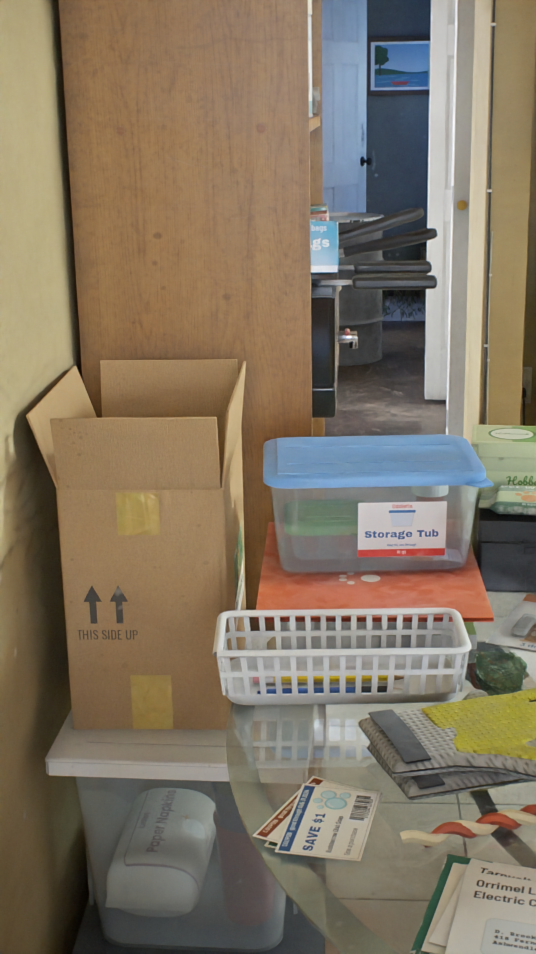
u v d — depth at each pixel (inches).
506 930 33.15
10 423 54.13
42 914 59.76
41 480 59.52
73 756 56.29
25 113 56.58
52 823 61.74
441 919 33.75
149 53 61.65
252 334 65.38
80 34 61.59
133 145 62.97
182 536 55.66
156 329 65.61
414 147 330.04
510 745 40.16
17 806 55.30
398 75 324.75
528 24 127.73
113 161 63.26
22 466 56.10
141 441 53.85
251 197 63.36
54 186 62.07
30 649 57.51
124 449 54.09
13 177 54.59
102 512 55.50
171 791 67.18
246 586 69.48
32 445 57.85
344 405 219.54
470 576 53.06
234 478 60.73
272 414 66.55
